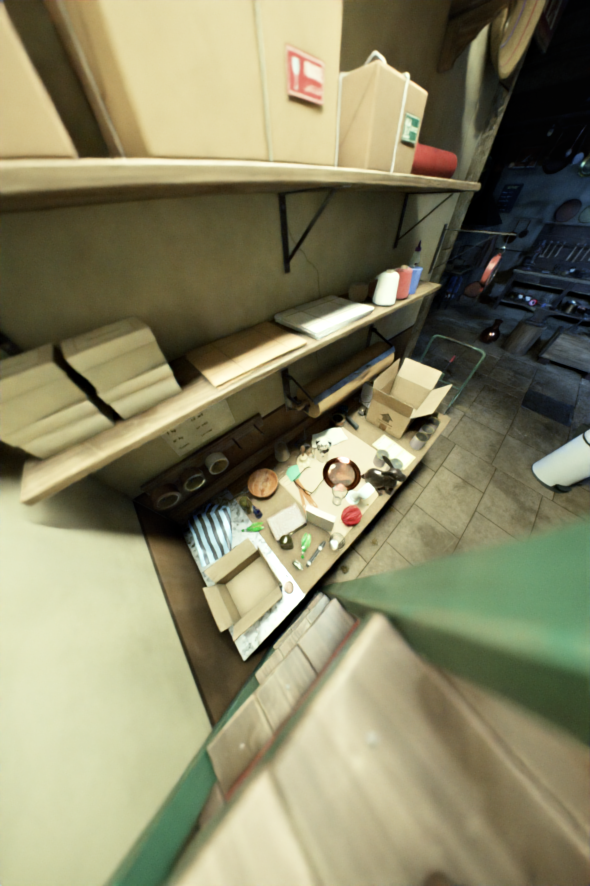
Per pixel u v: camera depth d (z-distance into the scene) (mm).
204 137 246
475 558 94
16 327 362
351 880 86
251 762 298
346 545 905
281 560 878
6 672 213
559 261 3950
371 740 114
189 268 501
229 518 990
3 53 143
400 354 1855
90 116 293
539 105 2175
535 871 83
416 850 90
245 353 569
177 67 202
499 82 829
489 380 2943
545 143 3352
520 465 2005
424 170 629
